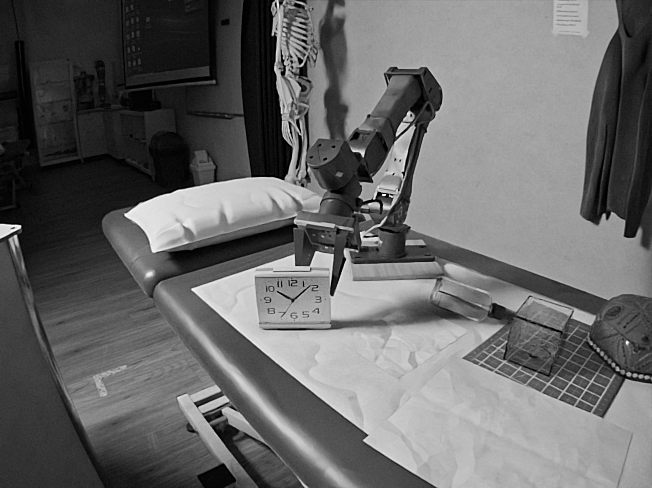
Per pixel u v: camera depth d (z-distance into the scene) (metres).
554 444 0.419
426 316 0.713
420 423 0.480
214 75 3.792
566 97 1.477
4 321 0.686
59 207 3.995
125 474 1.118
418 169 2.193
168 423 1.355
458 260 0.940
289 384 0.560
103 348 1.755
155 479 1.116
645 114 1.129
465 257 0.956
